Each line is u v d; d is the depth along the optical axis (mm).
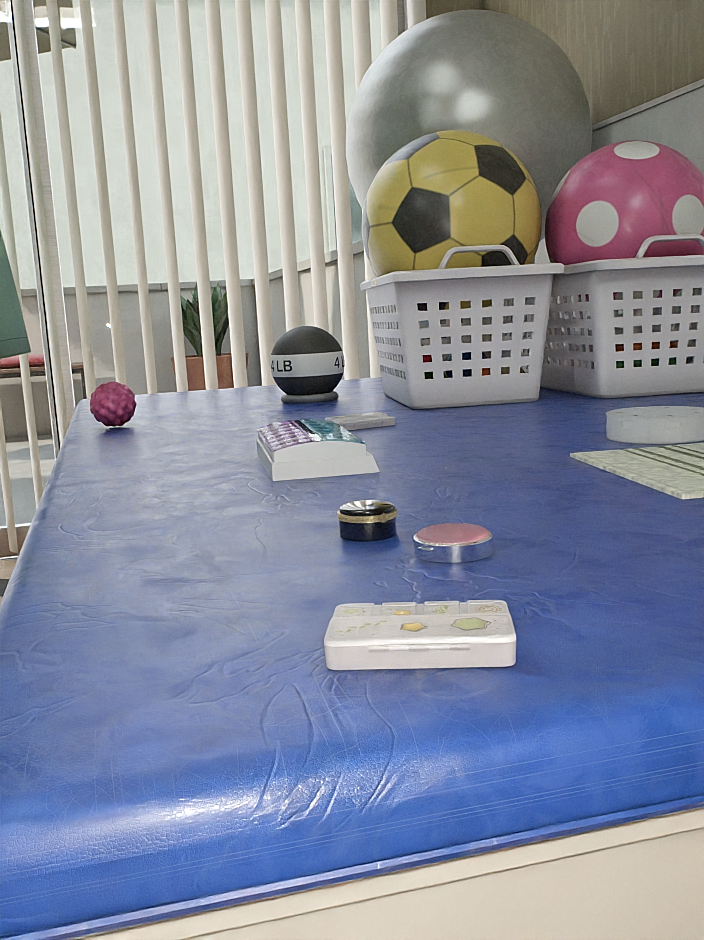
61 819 337
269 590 580
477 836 374
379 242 1624
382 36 2586
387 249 1614
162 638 504
